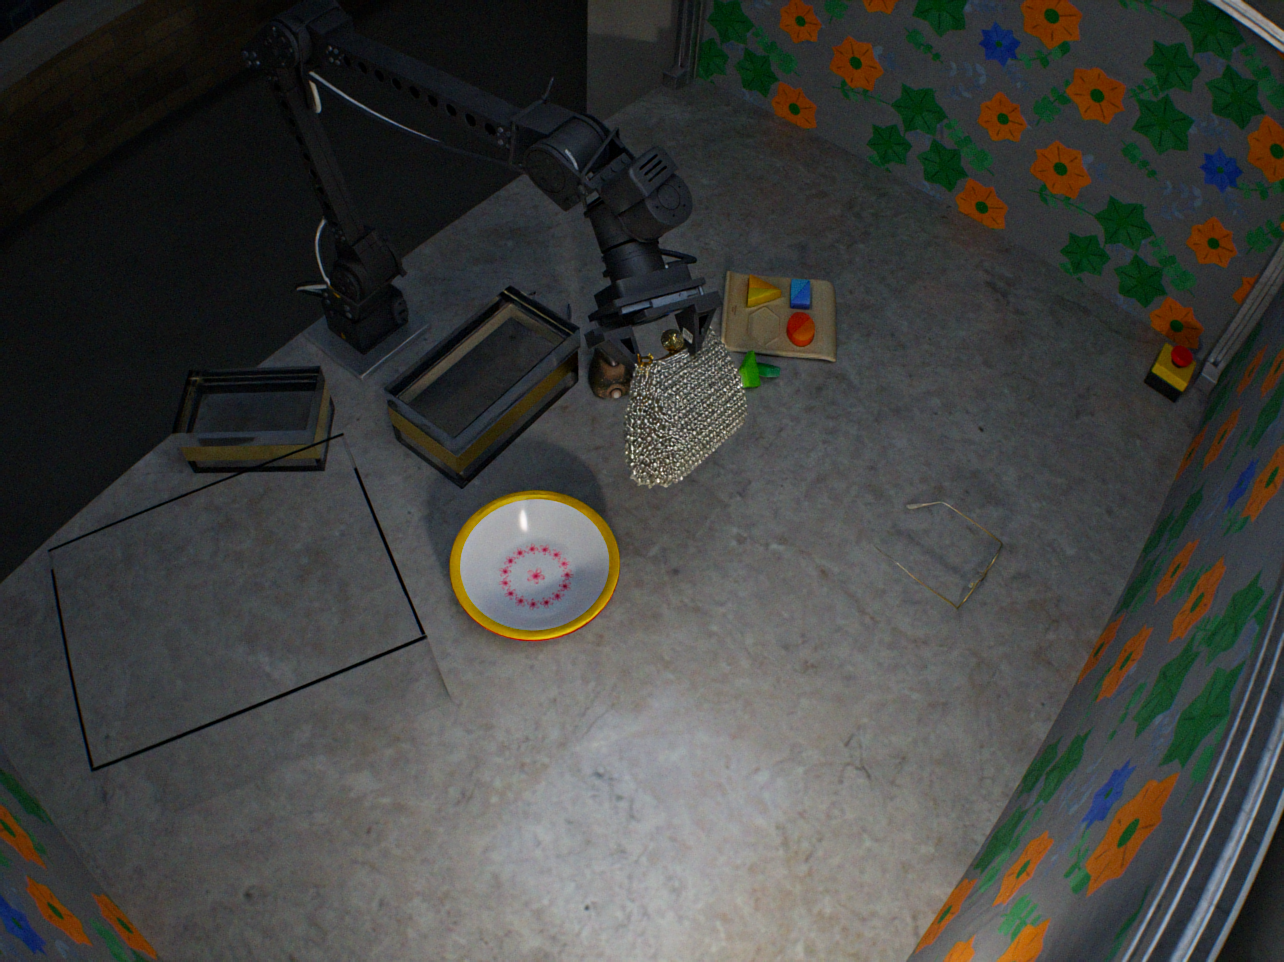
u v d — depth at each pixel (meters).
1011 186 1.593
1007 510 1.335
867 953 0.987
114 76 2.735
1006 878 0.855
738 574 1.259
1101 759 0.828
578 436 1.373
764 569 1.265
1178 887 0.392
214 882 0.991
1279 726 0.445
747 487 1.337
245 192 2.786
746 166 1.743
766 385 1.443
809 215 1.672
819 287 1.541
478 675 1.163
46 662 1.126
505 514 1.252
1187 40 1.168
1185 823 0.441
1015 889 0.799
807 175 1.738
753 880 1.034
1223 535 0.889
